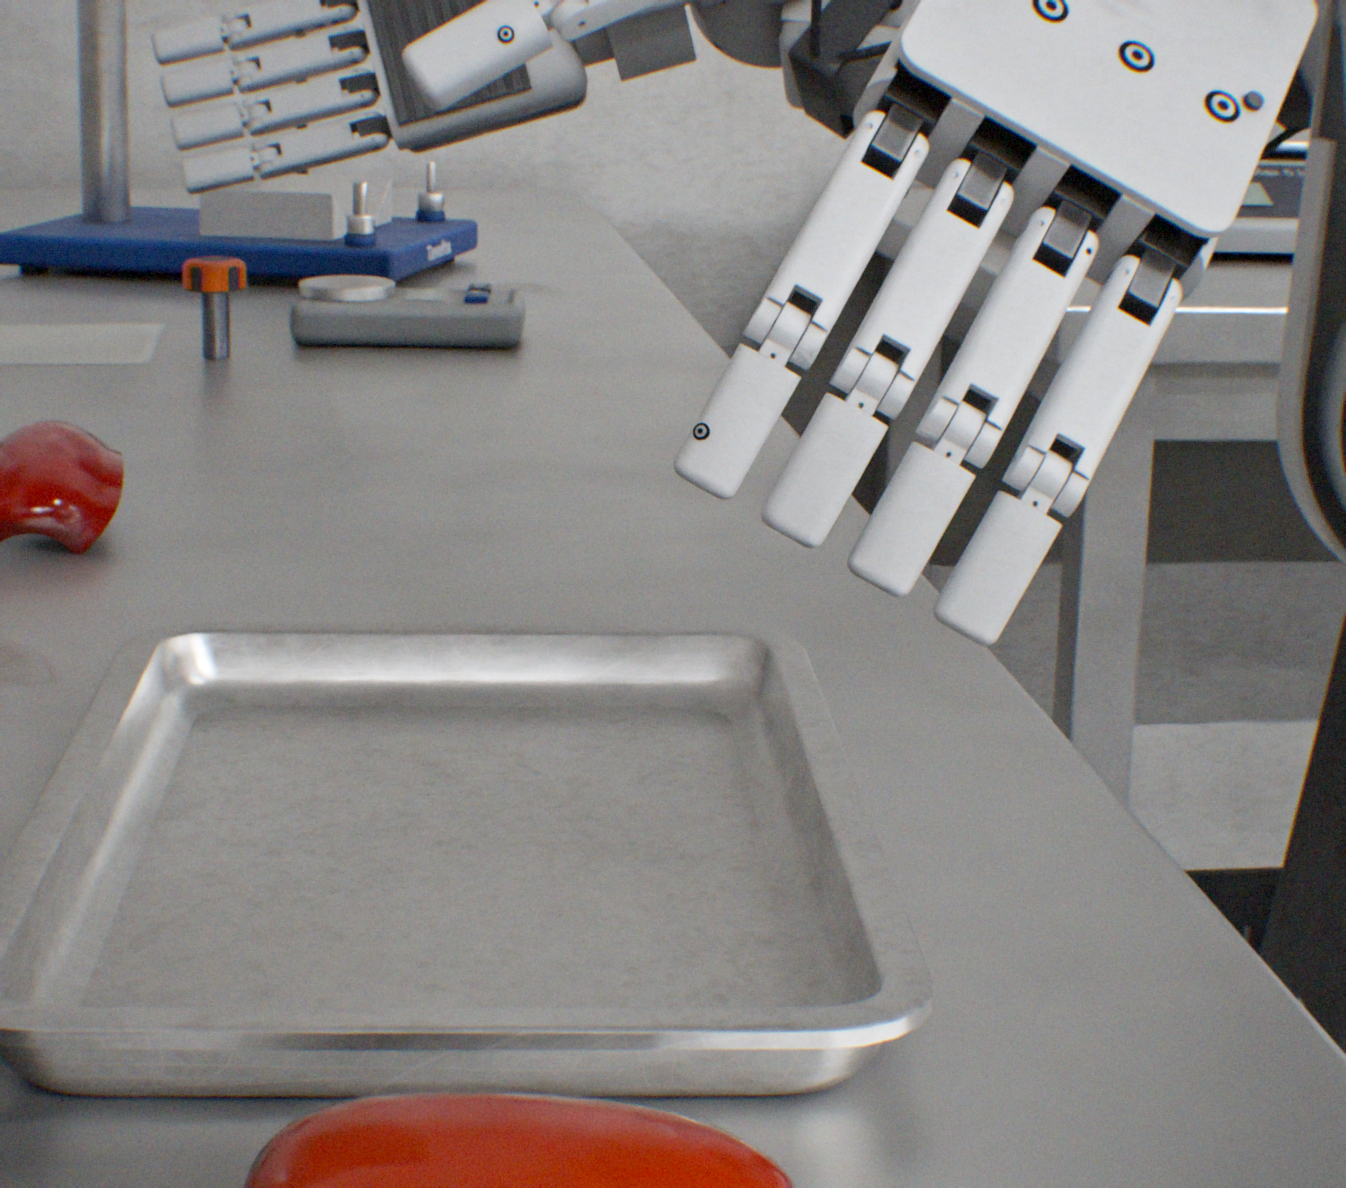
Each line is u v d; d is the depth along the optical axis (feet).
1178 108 1.733
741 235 6.579
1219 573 6.986
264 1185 1.202
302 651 2.137
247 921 1.660
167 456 3.129
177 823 1.837
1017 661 6.979
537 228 5.528
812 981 1.578
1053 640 6.976
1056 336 4.601
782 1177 1.170
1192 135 1.725
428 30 3.445
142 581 2.540
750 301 6.627
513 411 3.457
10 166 6.302
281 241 4.593
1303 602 7.040
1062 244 1.692
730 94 6.481
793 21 3.338
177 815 1.853
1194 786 7.143
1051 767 2.032
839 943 1.593
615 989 1.568
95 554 2.643
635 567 2.635
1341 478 2.984
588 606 2.482
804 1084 1.432
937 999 1.586
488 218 5.698
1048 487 1.662
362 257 4.503
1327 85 2.994
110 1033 1.365
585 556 2.677
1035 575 6.921
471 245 4.940
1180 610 7.000
